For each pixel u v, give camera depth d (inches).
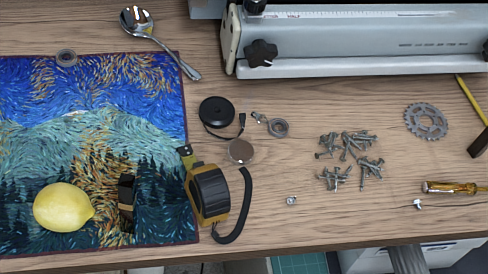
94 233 29.53
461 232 32.53
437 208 33.11
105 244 29.30
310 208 32.01
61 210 27.66
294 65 34.60
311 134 34.65
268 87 36.10
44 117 32.73
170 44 36.86
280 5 33.63
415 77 38.21
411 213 32.71
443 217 32.85
